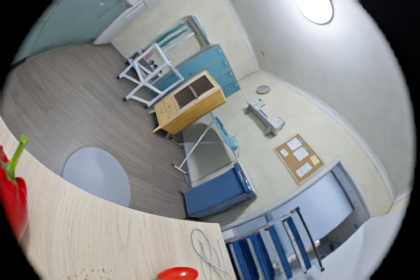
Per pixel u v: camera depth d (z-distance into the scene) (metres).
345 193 1.431
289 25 0.990
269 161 1.588
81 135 0.690
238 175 1.310
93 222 0.104
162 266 0.147
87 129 0.767
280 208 2.177
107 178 0.407
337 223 1.249
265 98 2.251
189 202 1.453
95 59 1.071
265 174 1.525
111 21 0.861
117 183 0.443
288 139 1.574
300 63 1.414
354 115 0.852
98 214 0.119
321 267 0.366
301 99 1.784
